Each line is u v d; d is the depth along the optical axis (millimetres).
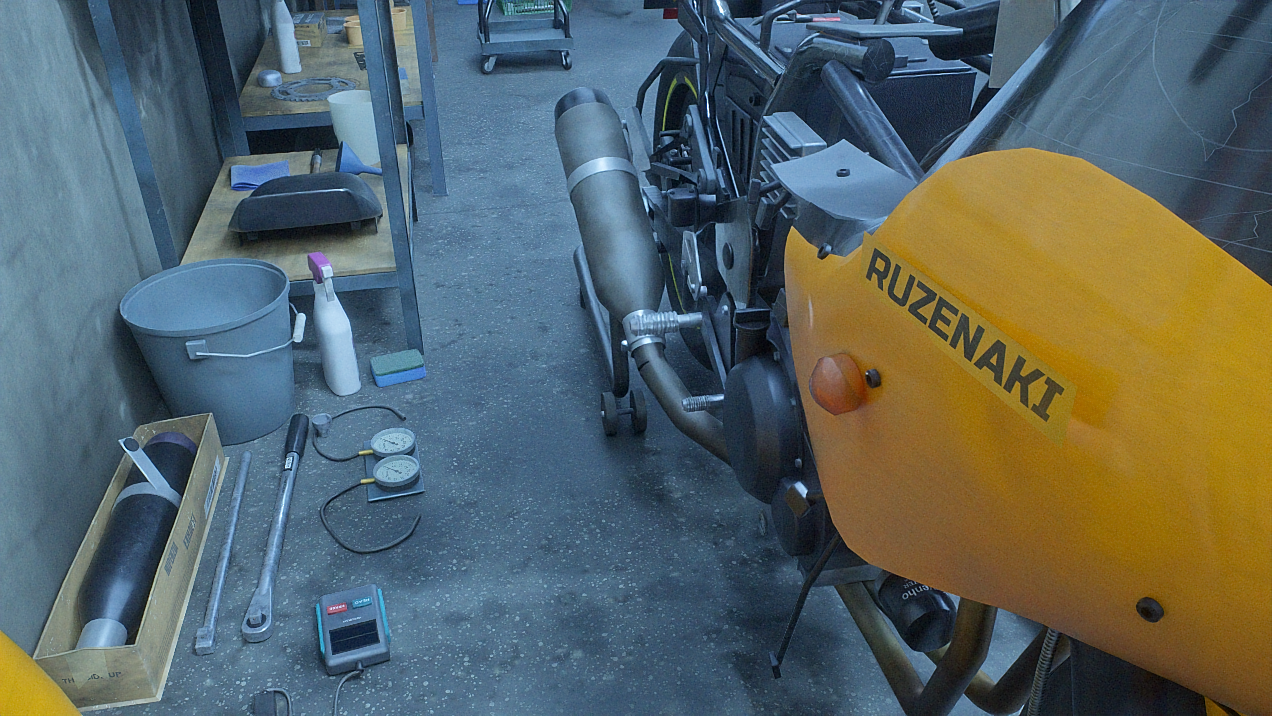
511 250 2436
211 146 2540
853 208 613
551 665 1324
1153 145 360
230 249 1979
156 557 1403
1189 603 373
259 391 1724
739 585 1448
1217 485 349
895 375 484
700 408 1263
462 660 1333
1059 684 750
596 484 1651
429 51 2545
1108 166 372
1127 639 414
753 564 1485
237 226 1866
